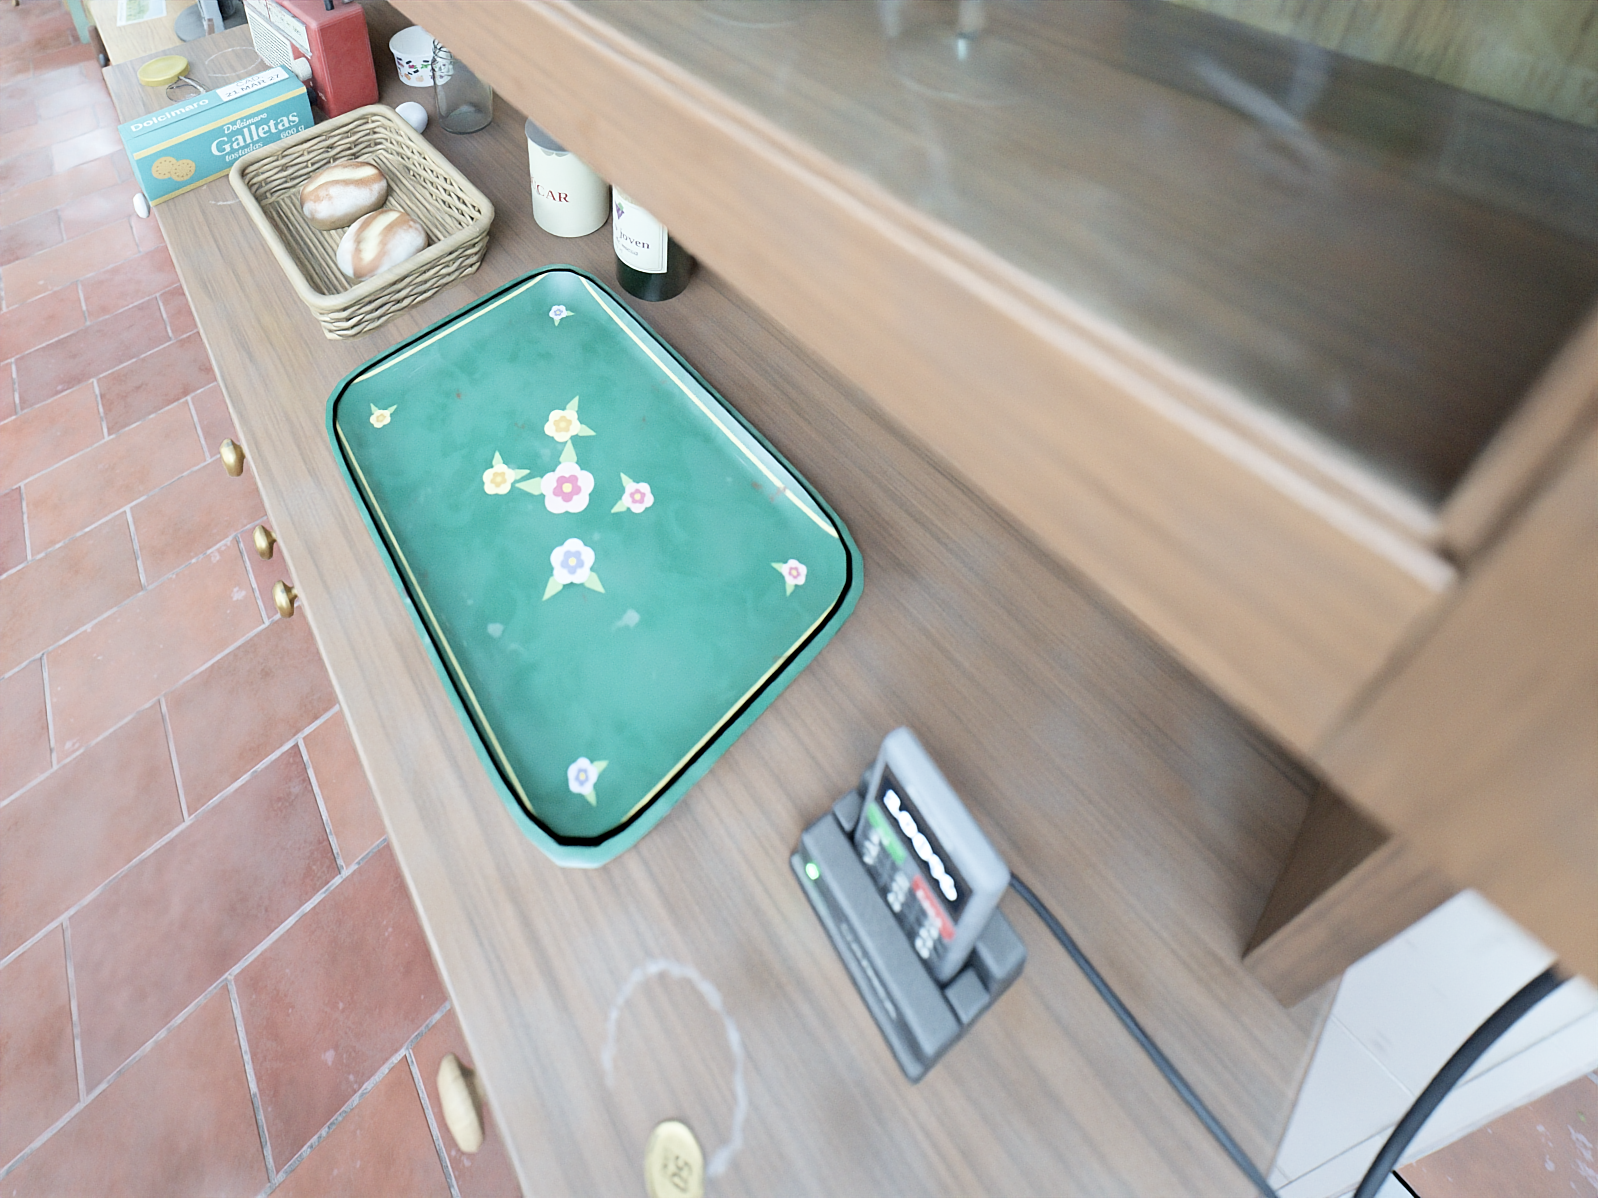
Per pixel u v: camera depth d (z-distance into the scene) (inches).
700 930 15.62
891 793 13.99
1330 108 12.06
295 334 28.92
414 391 26.50
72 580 54.55
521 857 16.65
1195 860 16.12
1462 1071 14.25
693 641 19.83
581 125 12.38
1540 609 4.60
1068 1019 14.44
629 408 25.55
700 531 22.12
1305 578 5.61
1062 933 15.19
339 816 43.23
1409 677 5.26
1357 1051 19.21
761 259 9.65
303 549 22.31
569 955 15.42
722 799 17.28
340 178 33.52
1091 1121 13.48
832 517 21.52
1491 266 9.29
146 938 39.60
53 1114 35.07
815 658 19.45
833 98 12.95
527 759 17.95
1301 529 5.54
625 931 15.65
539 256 31.72
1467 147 11.13
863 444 24.18
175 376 68.74
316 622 20.69
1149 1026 14.32
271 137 38.13
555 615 20.49
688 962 15.26
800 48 14.38
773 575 21.05
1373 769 5.61
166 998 37.85
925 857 13.50
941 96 12.85
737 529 22.12
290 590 31.40
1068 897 15.76
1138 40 14.04
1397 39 12.78
